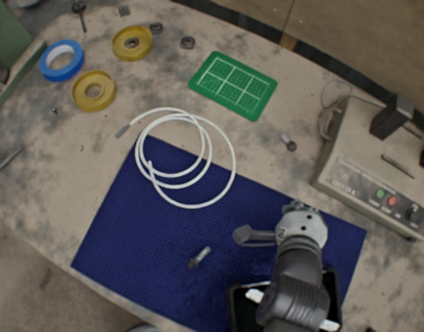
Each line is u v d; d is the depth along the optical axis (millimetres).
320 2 583
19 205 590
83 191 612
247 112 690
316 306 289
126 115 673
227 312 552
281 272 339
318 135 688
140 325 1186
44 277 1353
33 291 1321
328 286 543
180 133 667
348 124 606
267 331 283
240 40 762
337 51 682
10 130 644
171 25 766
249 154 661
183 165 641
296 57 758
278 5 652
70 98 679
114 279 558
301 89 726
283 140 664
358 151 588
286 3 635
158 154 646
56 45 699
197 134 668
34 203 595
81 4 768
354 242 609
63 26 753
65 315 1301
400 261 601
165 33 756
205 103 694
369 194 582
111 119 668
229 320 526
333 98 725
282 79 731
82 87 680
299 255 347
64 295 1334
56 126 654
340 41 650
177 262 578
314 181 615
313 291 304
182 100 693
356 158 582
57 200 601
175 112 682
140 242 585
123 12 764
